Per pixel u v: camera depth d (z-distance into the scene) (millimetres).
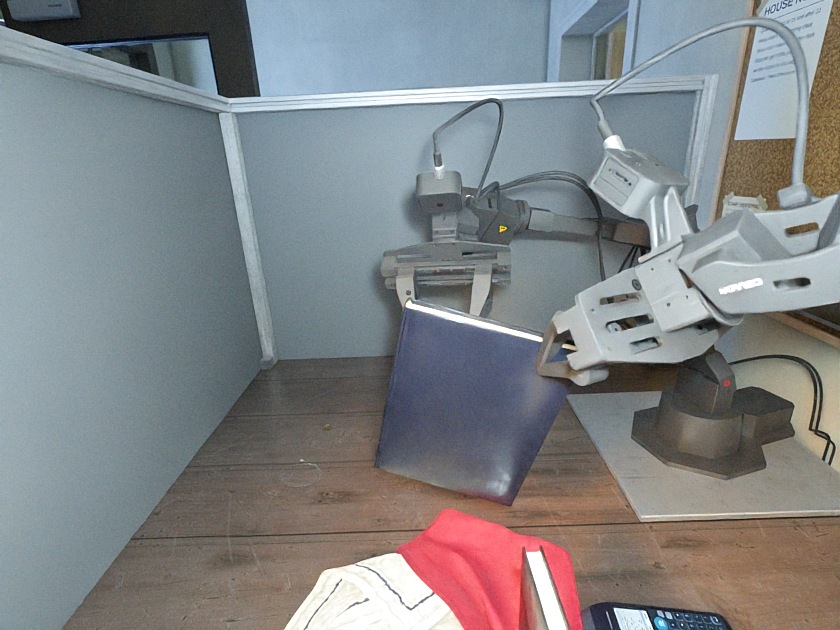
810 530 619
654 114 1027
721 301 230
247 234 1102
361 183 1082
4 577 465
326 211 1105
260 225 1118
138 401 689
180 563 614
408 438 441
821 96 856
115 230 654
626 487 699
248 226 1089
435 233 502
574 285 1169
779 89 958
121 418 650
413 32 2836
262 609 545
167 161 794
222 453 848
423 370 392
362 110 1026
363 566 542
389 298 1183
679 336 280
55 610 525
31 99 521
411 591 508
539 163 1065
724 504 657
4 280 479
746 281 217
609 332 253
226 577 590
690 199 1065
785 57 939
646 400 938
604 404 931
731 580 553
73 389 565
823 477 700
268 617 535
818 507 643
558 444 828
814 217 228
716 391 720
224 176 1020
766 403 811
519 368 372
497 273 531
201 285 896
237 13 1699
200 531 667
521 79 2911
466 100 991
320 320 1206
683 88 981
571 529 640
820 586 541
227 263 1018
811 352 910
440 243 498
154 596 568
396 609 481
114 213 653
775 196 979
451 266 501
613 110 1024
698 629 481
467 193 576
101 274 622
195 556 624
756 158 1033
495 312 1196
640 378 1053
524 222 589
